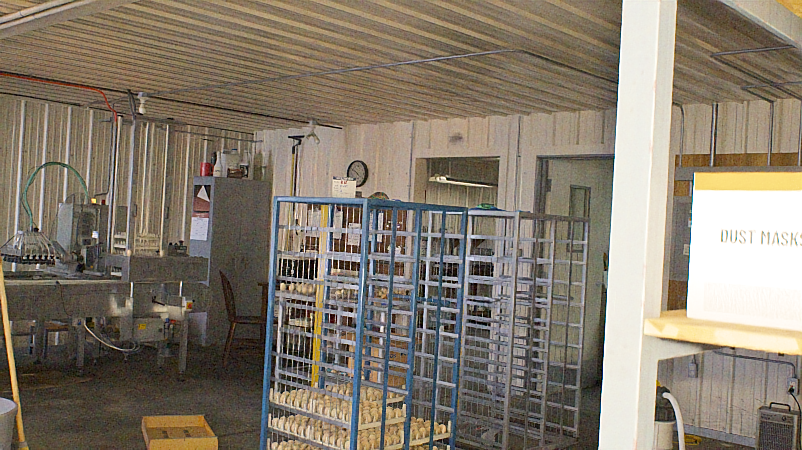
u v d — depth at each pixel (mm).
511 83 5811
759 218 711
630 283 714
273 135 9583
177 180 9109
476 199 13040
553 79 5574
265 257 9484
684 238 6096
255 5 4077
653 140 707
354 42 4704
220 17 4306
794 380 5607
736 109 6017
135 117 6882
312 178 9100
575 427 5003
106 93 7282
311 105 7467
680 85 5525
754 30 4009
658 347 782
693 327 679
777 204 701
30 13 4151
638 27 719
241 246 9232
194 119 9002
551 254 4759
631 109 720
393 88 6275
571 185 7417
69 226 7309
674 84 5494
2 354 7770
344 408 3882
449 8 3874
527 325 4850
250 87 6629
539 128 7152
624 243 719
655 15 709
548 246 7203
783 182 699
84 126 8299
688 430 6137
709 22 3842
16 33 4738
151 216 8892
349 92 6574
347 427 3741
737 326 691
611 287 726
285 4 4023
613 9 3783
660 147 718
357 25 4373
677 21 3924
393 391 4001
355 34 4582
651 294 716
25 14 4182
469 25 4236
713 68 4931
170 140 7174
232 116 8535
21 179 7844
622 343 717
